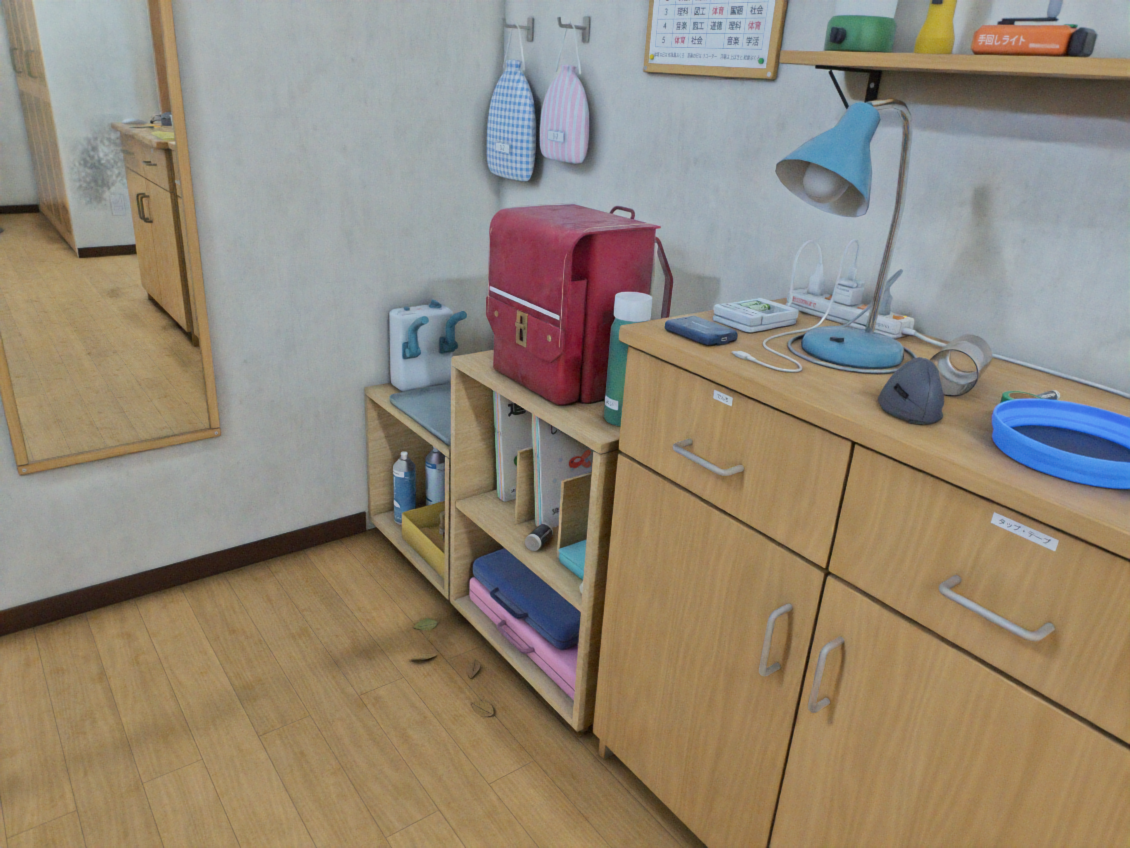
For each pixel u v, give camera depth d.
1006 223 1.231
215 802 1.521
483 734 1.712
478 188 2.259
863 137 1.043
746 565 1.203
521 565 1.979
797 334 1.323
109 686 1.780
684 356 1.209
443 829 1.495
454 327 2.217
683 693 1.379
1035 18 1.056
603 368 1.587
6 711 1.698
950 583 0.922
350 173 2.032
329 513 2.332
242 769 1.594
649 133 1.792
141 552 2.046
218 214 1.882
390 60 1.995
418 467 2.438
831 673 1.112
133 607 2.034
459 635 2.004
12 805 1.491
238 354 2.020
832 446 1.040
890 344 1.216
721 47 1.573
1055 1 1.035
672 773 1.447
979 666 0.936
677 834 1.513
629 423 1.358
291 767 1.605
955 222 1.292
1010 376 1.185
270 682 1.819
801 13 1.439
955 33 1.238
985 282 1.272
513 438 1.920
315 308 2.098
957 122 1.260
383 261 2.165
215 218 1.881
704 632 1.307
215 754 1.625
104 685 1.782
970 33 1.220
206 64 1.763
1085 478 0.859
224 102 1.809
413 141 2.101
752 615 1.213
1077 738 0.861
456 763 1.637
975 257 1.277
